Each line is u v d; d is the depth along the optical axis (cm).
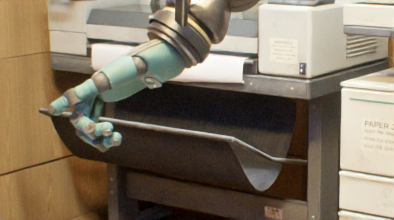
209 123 324.8
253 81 291.7
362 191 264.5
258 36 302.9
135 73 90.5
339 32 293.1
